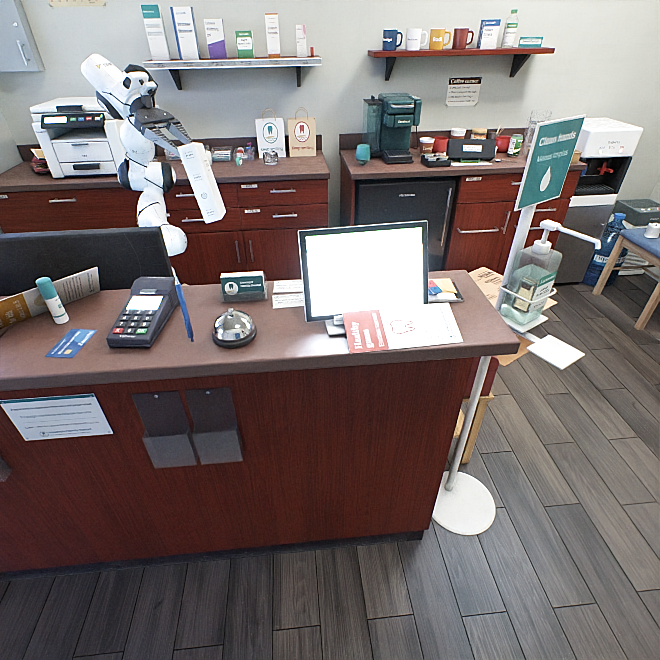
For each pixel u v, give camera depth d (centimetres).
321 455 116.4
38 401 94.5
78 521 124.6
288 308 87.5
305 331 80.9
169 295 84.4
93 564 142.4
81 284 88.1
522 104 258.5
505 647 126.9
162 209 164.7
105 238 94.9
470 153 230.2
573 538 153.3
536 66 246.7
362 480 125.5
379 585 141.4
